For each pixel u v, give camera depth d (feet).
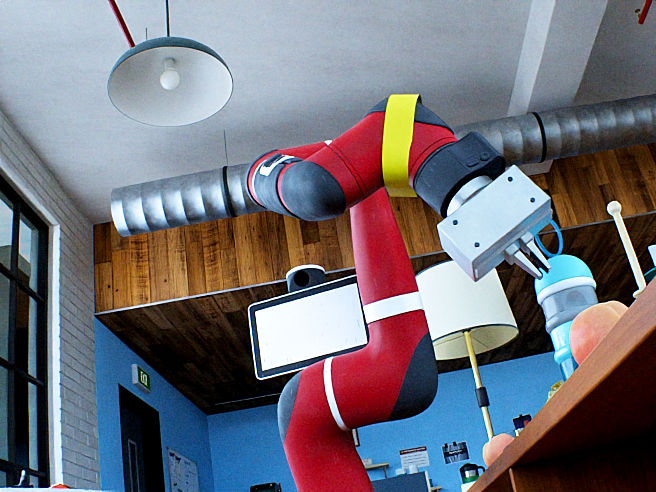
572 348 2.441
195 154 15.221
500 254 2.665
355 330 4.562
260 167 3.715
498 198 2.688
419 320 4.084
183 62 9.057
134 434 18.819
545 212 2.684
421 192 2.861
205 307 16.766
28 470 11.914
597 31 12.317
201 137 14.712
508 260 2.683
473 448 24.779
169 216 13.600
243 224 16.823
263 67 13.096
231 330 18.436
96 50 11.890
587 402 2.272
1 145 12.600
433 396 4.071
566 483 3.566
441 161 2.777
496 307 8.296
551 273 2.750
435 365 4.098
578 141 13.661
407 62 13.655
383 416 4.044
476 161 2.765
